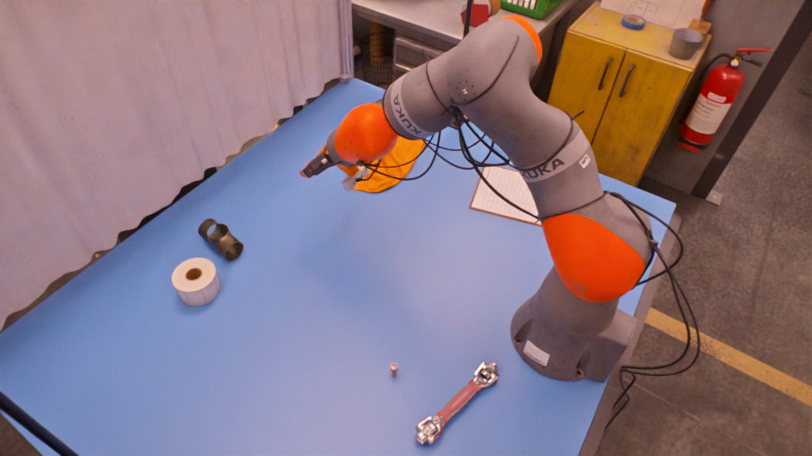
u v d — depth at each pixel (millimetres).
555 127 884
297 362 1222
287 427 1116
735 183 2785
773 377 2000
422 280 1396
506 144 906
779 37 2070
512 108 846
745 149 2995
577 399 1177
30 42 1058
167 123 1457
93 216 1350
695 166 2607
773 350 2084
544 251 1478
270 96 1766
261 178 1656
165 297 1336
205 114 1546
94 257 2318
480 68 821
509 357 1246
